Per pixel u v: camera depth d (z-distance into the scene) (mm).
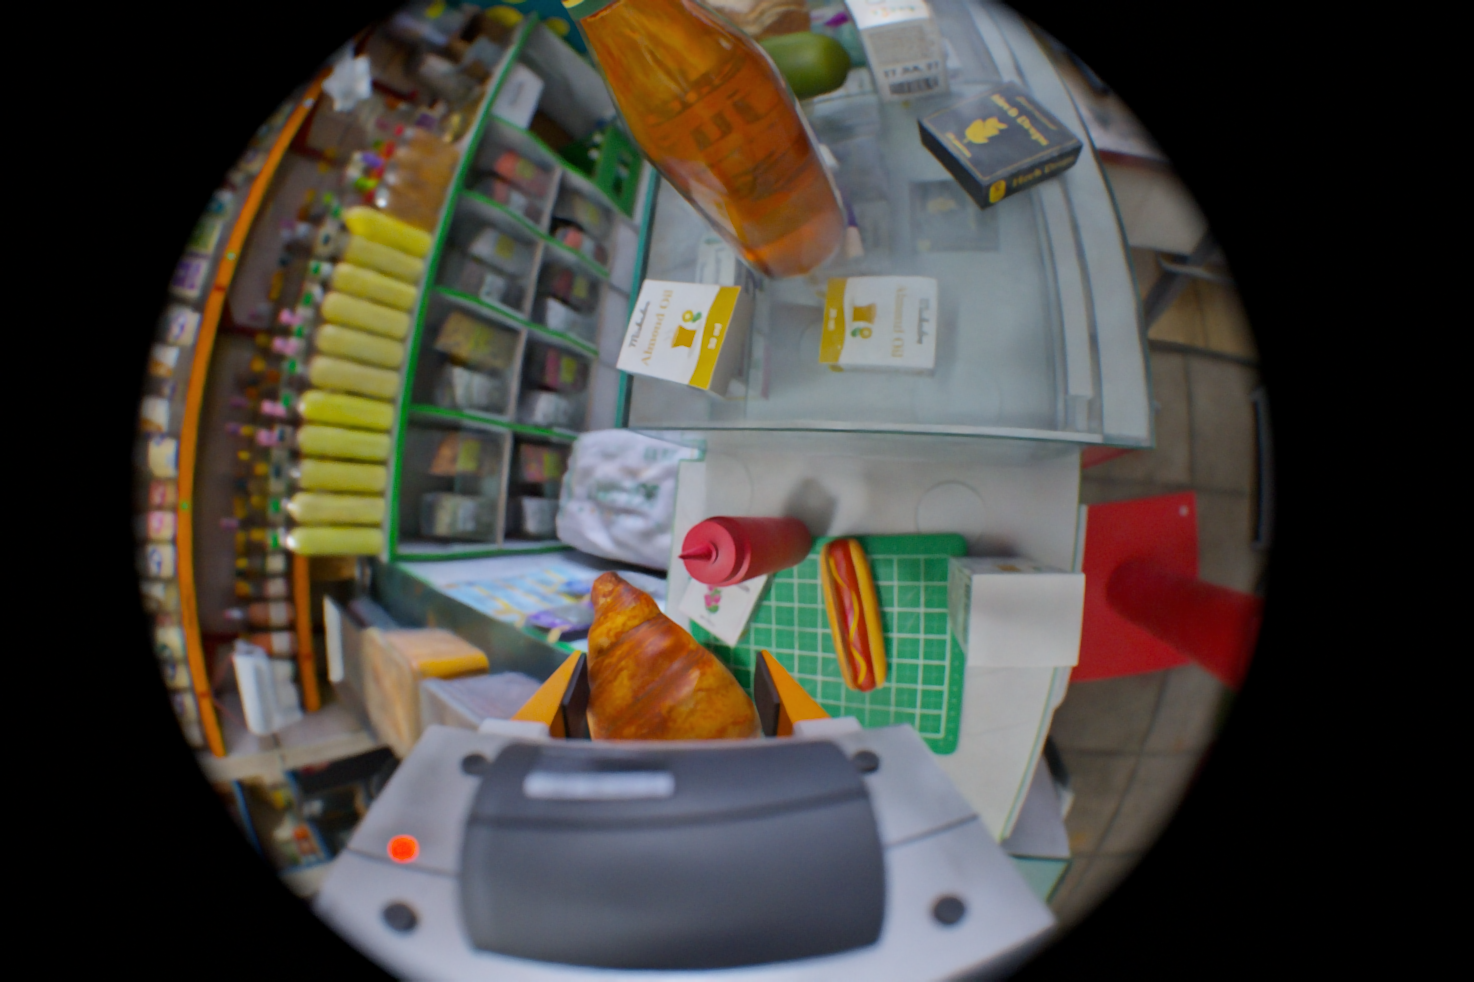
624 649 147
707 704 133
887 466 402
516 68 1056
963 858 50
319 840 1146
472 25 981
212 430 771
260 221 760
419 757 70
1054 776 450
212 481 783
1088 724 880
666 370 309
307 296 738
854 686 379
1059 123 168
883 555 395
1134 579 754
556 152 1717
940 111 210
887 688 382
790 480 451
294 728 787
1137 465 874
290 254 887
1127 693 829
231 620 774
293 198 833
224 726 633
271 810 1299
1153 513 833
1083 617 923
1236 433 677
